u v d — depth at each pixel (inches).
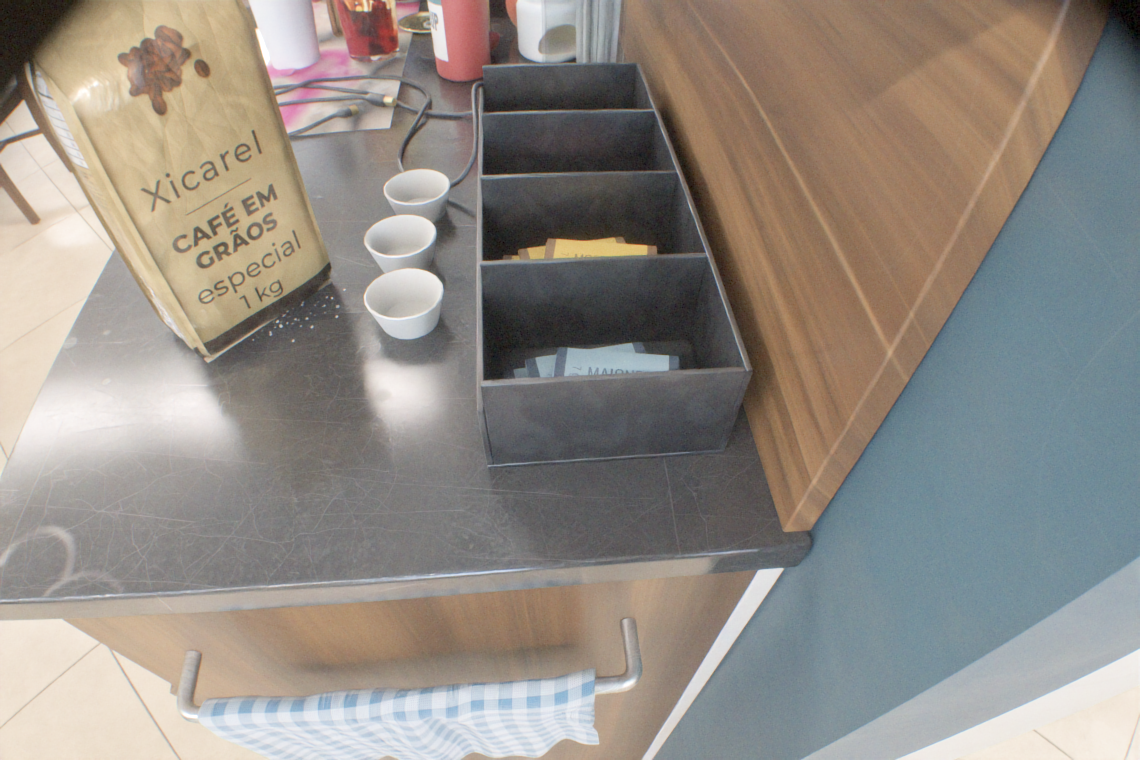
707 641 20.26
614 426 13.97
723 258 16.89
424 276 17.43
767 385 14.43
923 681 10.21
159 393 15.87
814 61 10.58
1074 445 6.81
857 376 10.37
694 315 16.56
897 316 9.03
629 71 21.50
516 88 21.62
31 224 80.57
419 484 14.55
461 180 20.66
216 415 15.51
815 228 11.38
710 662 22.36
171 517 13.81
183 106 12.08
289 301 17.37
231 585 12.96
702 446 14.99
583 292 15.52
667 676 23.32
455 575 13.38
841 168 10.17
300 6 25.09
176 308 14.77
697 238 15.71
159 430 15.19
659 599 16.74
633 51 26.40
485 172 19.67
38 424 15.19
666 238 18.90
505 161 20.13
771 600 17.25
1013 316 7.62
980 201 7.12
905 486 10.49
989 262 7.95
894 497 10.85
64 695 45.13
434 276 17.25
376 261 18.44
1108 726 46.60
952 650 9.39
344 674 19.37
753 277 14.78
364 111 24.68
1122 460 6.14
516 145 19.71
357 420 15.55
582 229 18.33
